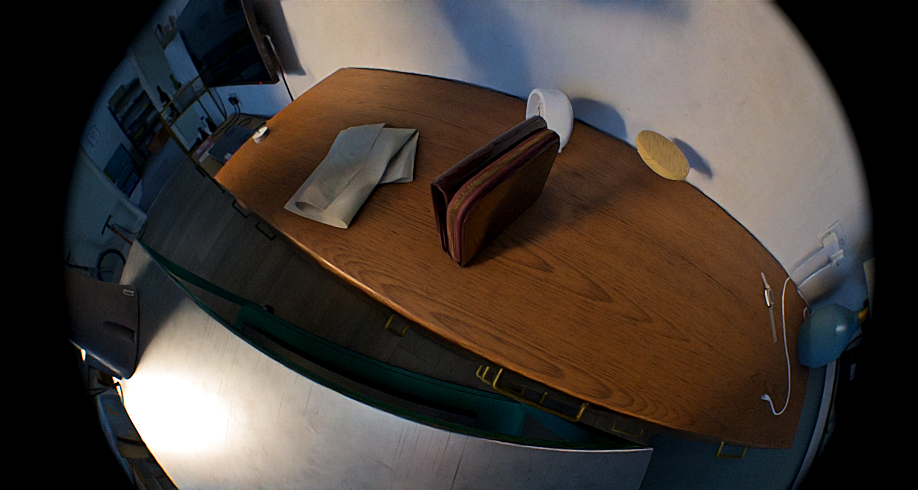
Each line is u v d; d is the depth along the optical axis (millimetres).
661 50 212
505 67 382
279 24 387
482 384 963
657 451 737
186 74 771
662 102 285
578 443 239
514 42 327
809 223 184
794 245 245
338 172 329
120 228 917
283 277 1116
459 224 193
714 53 154
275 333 798
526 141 201
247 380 218
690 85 227
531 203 302
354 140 342
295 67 558
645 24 190
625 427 862
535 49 324
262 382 220
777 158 187
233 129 846
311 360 691
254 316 817
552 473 194
